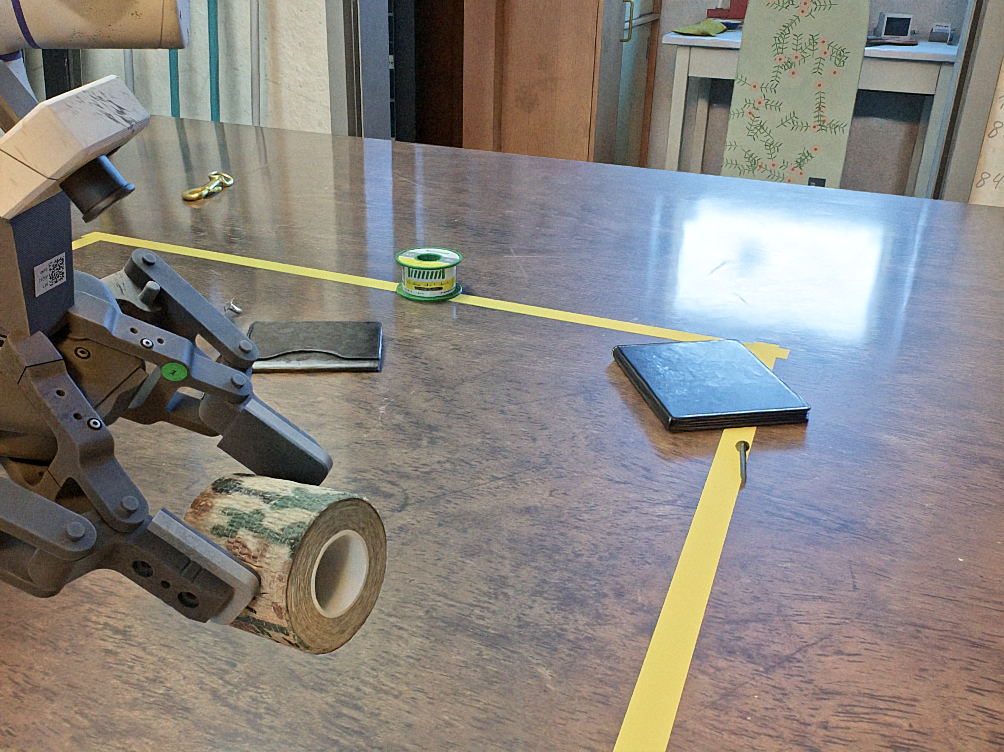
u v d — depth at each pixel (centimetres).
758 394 63.6
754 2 285.6
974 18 131.4
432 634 42.7
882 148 355.6
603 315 79.1
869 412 64.0
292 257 90.8
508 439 59.3
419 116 312.5
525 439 59.4
